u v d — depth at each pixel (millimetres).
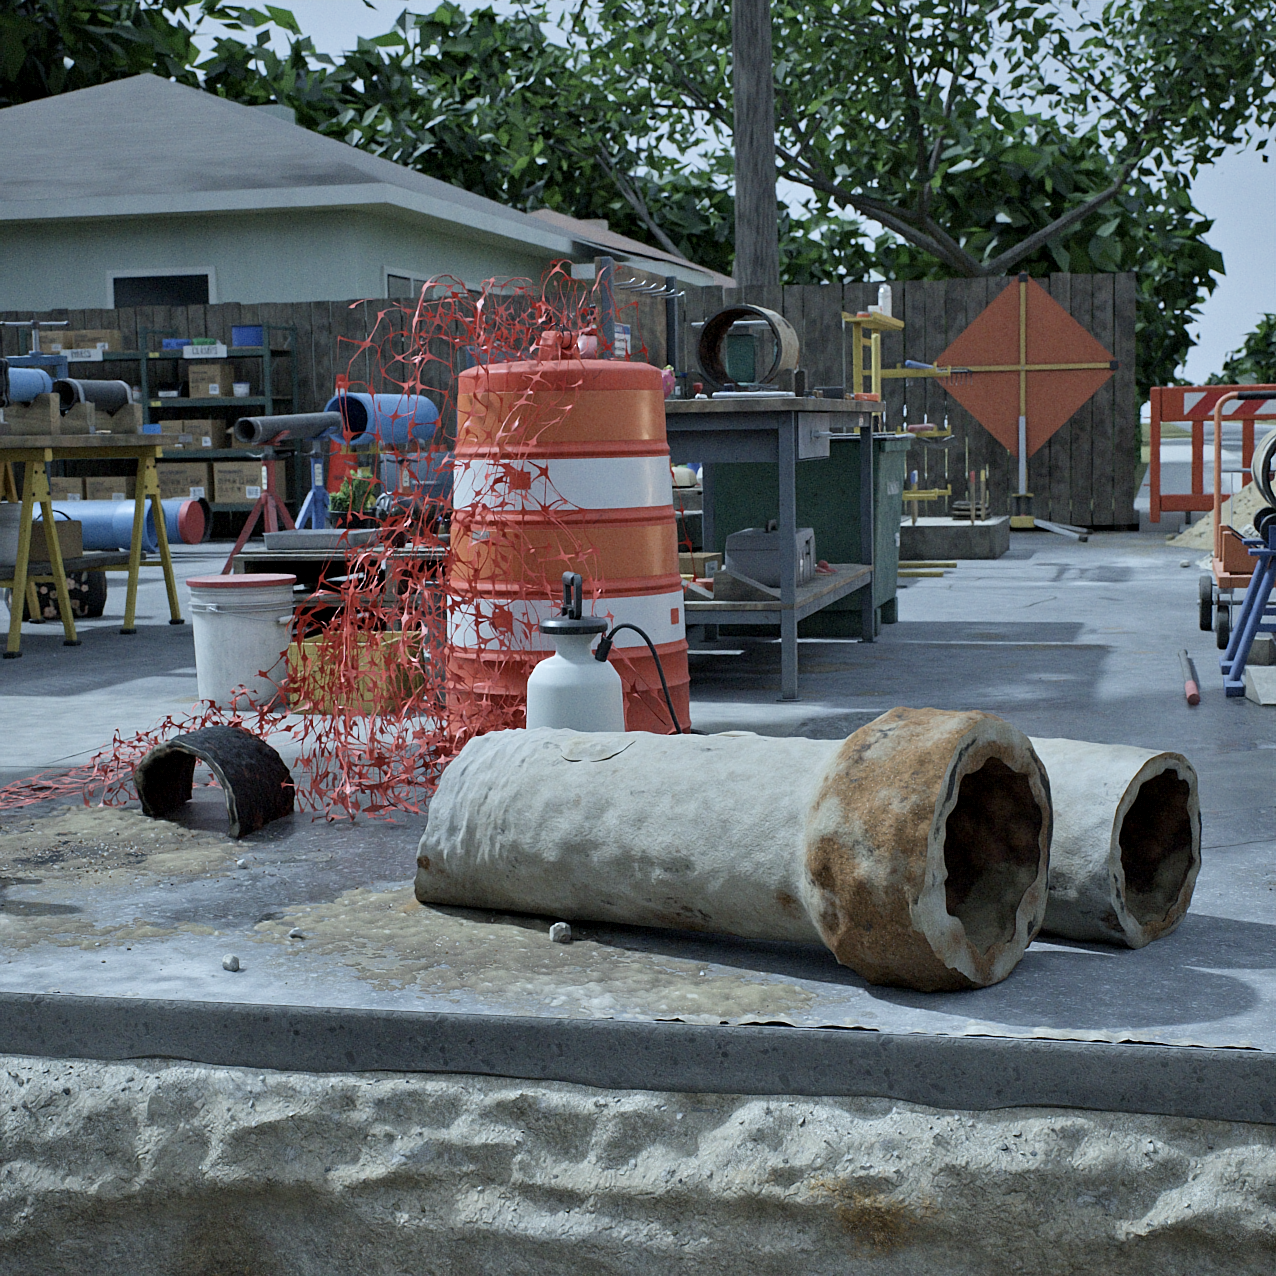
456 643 4927
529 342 16009
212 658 6174
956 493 15369
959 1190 2682
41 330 16941
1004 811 3095
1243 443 14628
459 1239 2847
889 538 8263
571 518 4767
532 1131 2868
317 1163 2919
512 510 4795
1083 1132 2698
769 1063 2808
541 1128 2866
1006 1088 2736
